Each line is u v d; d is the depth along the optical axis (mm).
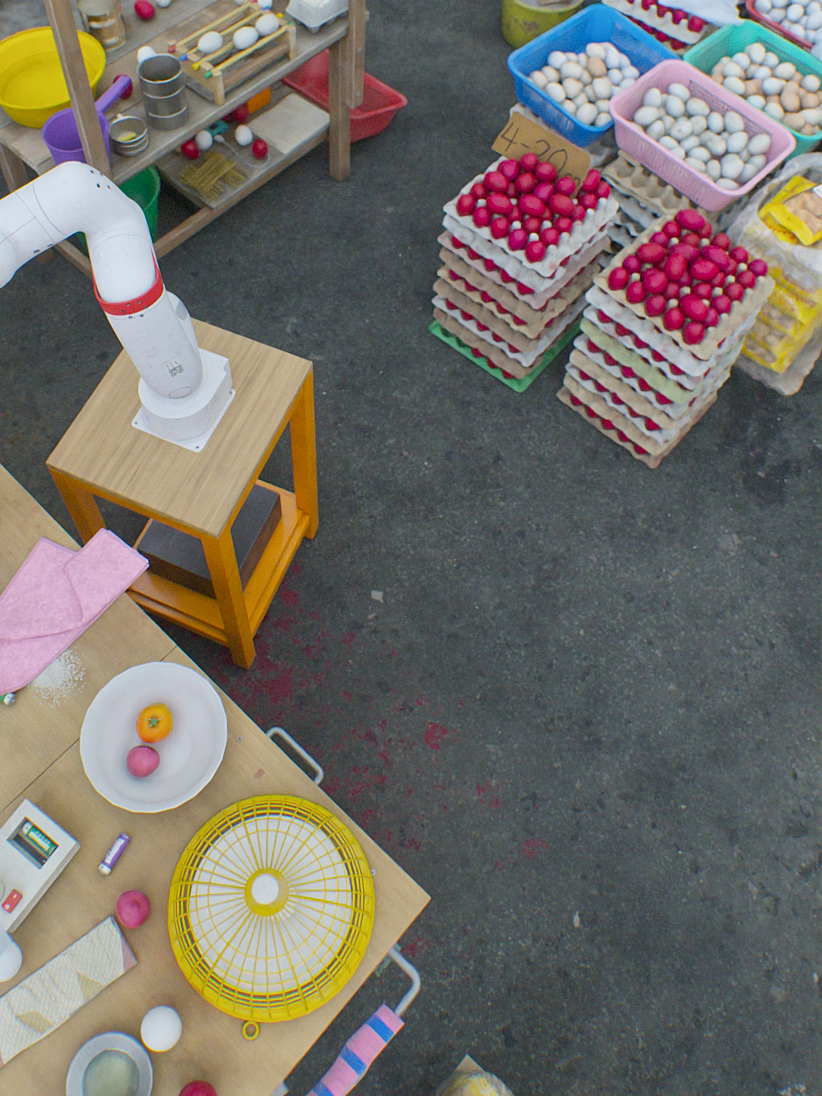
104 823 1188
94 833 1181
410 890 1154
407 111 3065
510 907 1792
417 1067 1640
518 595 2153
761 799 1910
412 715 1997
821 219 2169
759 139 2386
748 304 2057
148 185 2625
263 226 2768
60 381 2449
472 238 2222
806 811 1897
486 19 3353
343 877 1090
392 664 2057
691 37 2680
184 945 1113
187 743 1244
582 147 2580
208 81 2203
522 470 2335
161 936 1118
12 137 2164
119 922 1125
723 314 2004
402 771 1932
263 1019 1066
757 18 2721
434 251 2729
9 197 1193
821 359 2547
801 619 2132
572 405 2420
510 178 2180
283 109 2767
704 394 2321
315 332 2557
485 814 1888
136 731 1222
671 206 2437
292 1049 1055
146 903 1118
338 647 2076
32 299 2597
